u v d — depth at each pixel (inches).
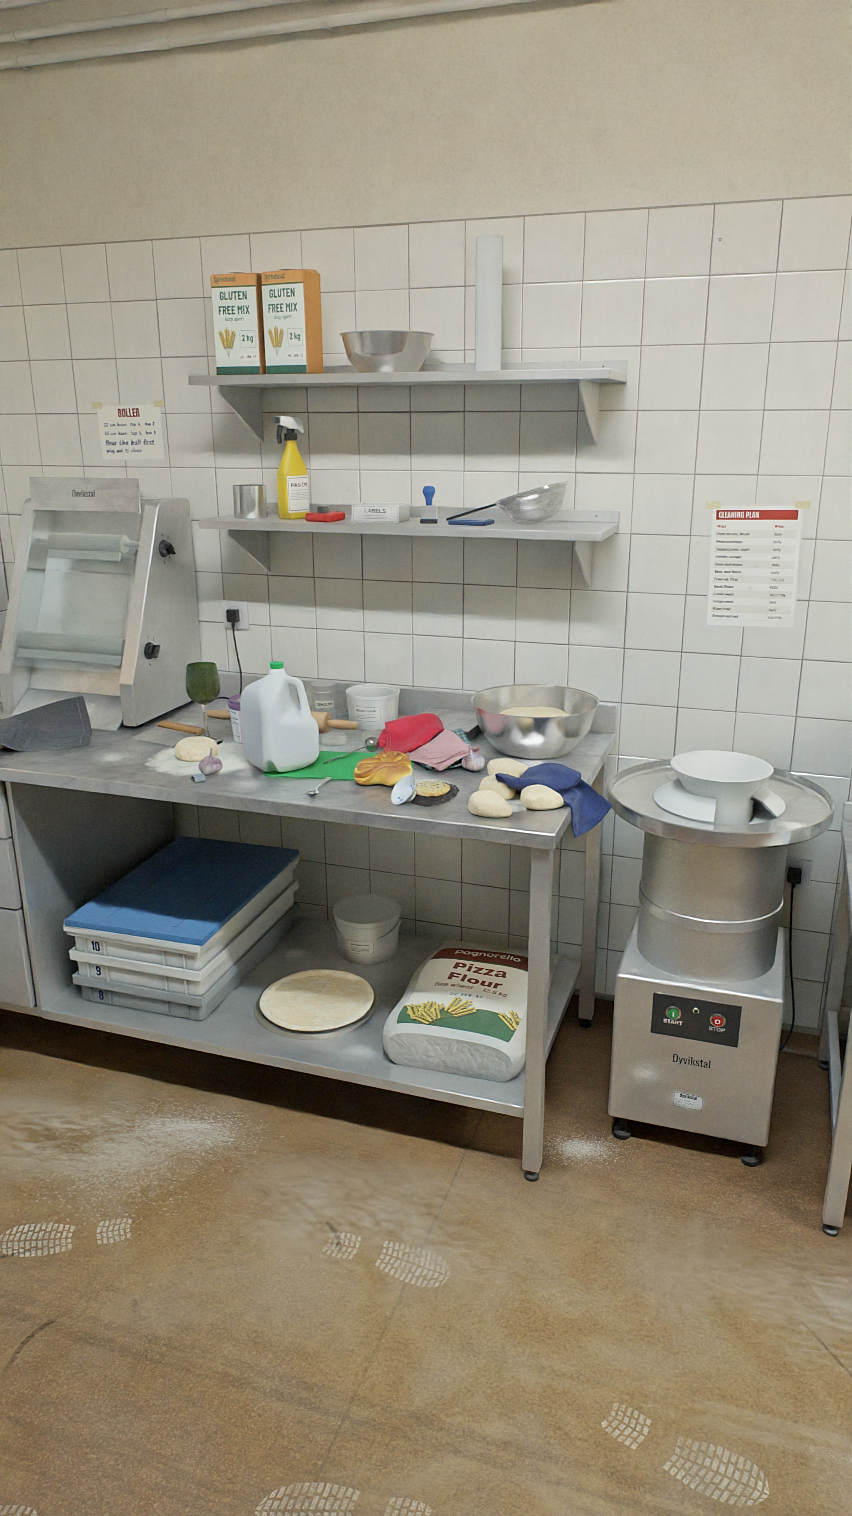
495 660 112.89
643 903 97.09
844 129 88.57
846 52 86.92
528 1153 94.82
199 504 118.65
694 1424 72.59
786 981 113.30
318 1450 70.82
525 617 110.35
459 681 114.98
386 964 118.47
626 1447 70.98
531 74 94.90
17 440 123.81
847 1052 83.69
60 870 110.59
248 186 106.17
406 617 114.70
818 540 98.88
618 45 92.02
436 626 113.89
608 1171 97.08
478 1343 79.01
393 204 102.17
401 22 97.05
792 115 89.46
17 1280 84.92
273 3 98.14
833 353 93.74
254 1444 71.25
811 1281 84.62
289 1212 92.14
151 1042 117.44
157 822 127.54
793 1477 68.93
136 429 118.22
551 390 102.53
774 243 92.63
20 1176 96.63
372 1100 107.32
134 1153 99.63
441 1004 101.86
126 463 120.08
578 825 90.31
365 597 115.55
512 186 98.24
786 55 88.31
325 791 93.21
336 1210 92.36
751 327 95.22
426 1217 91.53
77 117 109.73
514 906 121.29
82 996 111.26
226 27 102.18
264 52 101.75
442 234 101.39
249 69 102.68
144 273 112.40
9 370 121.30
